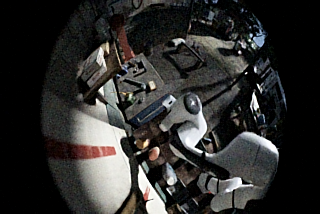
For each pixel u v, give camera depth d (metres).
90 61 0.158
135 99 0.663
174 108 0.308
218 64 2.152
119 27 0.508
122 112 0.686
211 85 1.857
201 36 2.741
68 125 0.077
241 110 1.668
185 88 1.806
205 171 0.164
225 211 0.325
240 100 1.767
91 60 0.159
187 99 0.243
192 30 2.900
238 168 0.089
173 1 1.046
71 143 0.073
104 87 0.459
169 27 1.880
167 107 0.377
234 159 0.104
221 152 0.142
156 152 0.424
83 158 0.095
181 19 1.722
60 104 0.056
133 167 0.323
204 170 0.165
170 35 2.188
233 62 2.358
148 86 0.720
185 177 0.547
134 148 0.532
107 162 0.178
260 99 1.891
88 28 0.227
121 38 0.636
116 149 0.269
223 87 1.862
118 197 0.128
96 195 0.072
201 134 0.268
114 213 0.076
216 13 3.329
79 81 0.178
